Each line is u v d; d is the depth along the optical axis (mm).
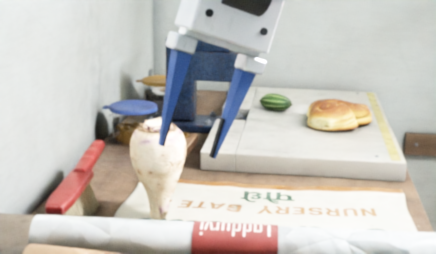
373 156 1320
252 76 558
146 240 751
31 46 1117
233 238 747
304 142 1399
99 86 1507
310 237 746
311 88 2010
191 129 1580
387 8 1929
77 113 1366
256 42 541
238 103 560
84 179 1096
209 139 1406
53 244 757
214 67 1564
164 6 2000
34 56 1131
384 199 1201
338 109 1472
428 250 735
